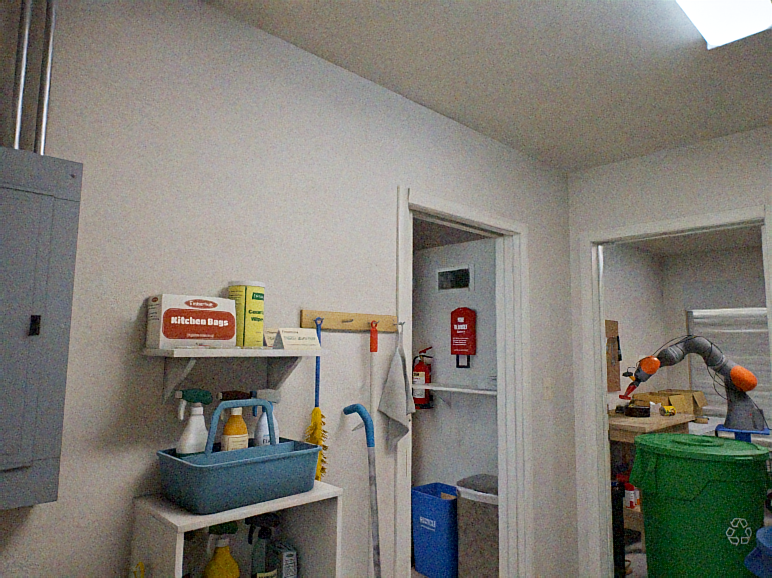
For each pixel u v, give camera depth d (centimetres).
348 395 186.9
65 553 124.9
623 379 496.1
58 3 132.5
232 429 144.3
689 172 264.6
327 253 185.2
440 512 319.1
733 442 319.5
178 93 152.2
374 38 177.3
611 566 284.3
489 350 342.7
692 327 568.8
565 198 308.8
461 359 358.7
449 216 235.5
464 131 245.7
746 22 156.8
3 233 112.4
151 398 140.9
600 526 281.7
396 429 195.8
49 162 119.8
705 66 192.4
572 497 289.0
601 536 281.3
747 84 205.1
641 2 157.3
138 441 137.8
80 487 128.0
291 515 159.7
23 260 114.5
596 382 290.5
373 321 191.1
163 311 133.3
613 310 492.1
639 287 538.7
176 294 147.5
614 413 444.3
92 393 131.3
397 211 210.2
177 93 152.0
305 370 175.2
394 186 210.8
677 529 293.5
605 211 294.4
